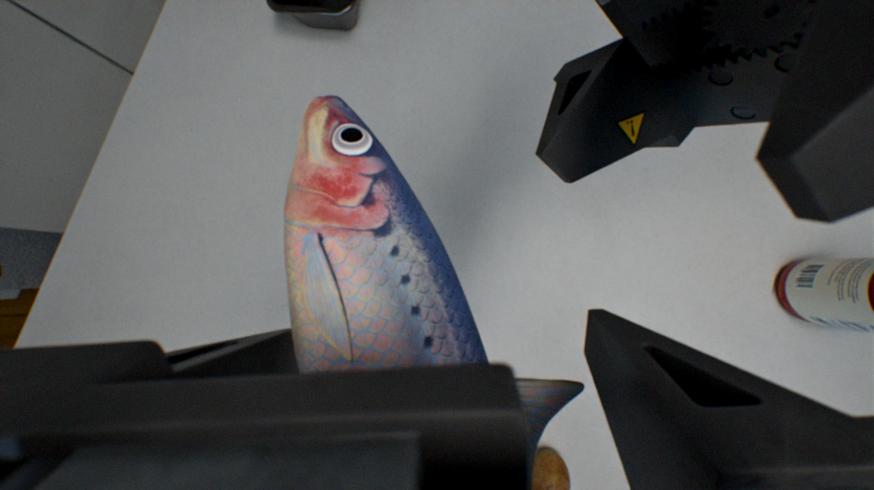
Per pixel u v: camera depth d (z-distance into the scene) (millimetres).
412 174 444
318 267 75
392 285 79
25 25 544
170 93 500
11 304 1141
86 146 676
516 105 441
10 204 594
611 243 406
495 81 448
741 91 89
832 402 360
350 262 78
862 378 360
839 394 361
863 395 358
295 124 471
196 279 457
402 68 465
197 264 460
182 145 486
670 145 115
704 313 385
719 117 102
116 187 489
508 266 415
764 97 86
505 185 429
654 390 61
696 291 389
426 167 443
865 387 359
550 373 394
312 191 85
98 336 461
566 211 416
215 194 471
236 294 448
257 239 455
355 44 478
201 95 494
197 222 468
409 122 454
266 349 78
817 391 363
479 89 449
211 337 444
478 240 423
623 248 403
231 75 493
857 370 362
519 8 458
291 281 80
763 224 390
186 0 519
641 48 120
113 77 683
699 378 66
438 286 85
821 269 336
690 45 106
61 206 667
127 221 480
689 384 68
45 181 631
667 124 108
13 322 1161
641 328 79
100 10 630
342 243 79
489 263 418
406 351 75
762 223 391
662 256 398
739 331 379
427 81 459
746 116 96
